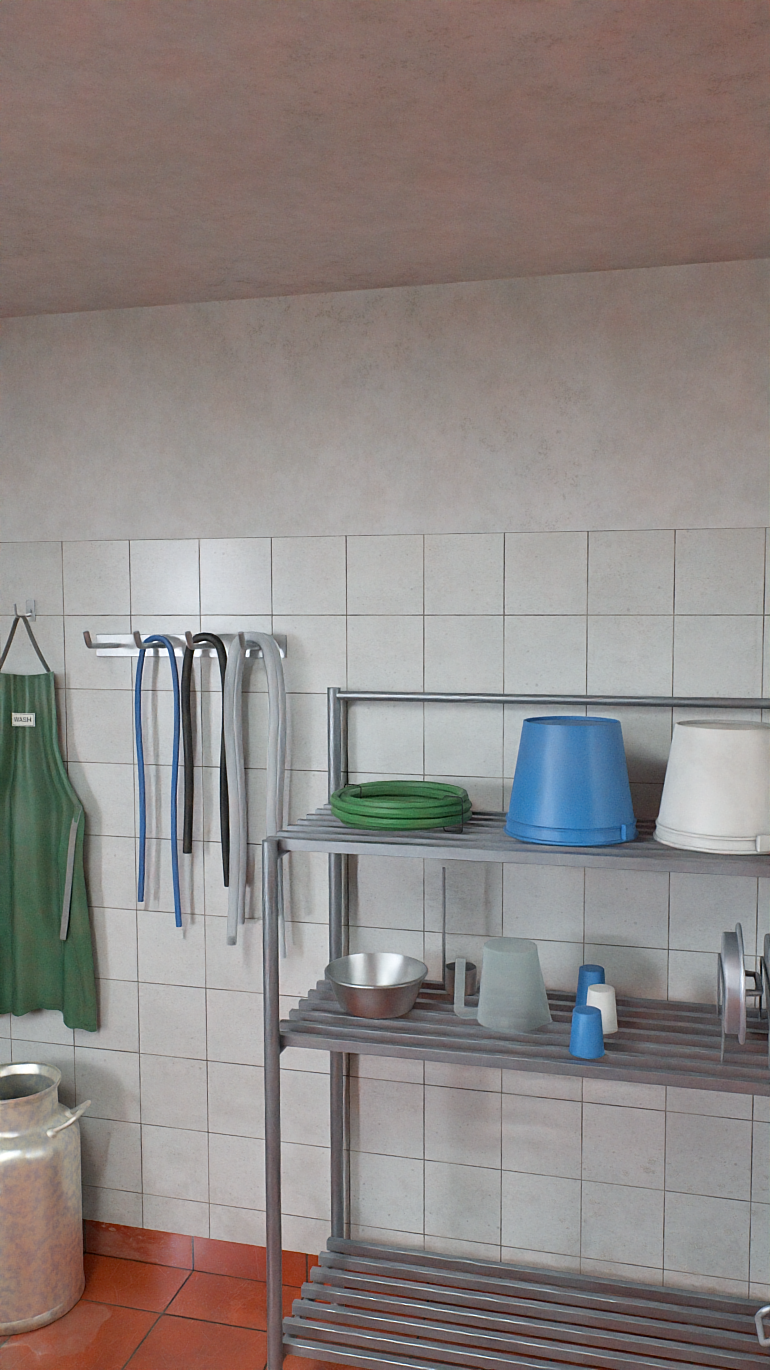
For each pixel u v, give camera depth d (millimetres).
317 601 2825
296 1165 2954
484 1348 2734
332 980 2491
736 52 1560
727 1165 2664
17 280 2648
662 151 1902
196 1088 3013
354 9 1443
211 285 2695
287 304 2788
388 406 2741
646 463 2594
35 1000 3074
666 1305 2582
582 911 2709
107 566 2968
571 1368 2371
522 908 2747
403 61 1582
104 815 3024
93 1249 3133
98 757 3016
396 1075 2863
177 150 1891
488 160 1938
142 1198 3080
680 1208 2700
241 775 2849
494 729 2732
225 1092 2992
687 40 1526
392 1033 2408
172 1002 3013
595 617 2650
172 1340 2767
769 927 2599
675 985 2665
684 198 2124
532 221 2249
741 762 2214
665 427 2578
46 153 1902
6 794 3068
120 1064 3068
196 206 2158
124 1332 2798
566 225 2274
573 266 2552
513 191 2085
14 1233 2769
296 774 2873
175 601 2925
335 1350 2430
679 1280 2714
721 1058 2245
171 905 2992
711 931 2634
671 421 2573
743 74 1625
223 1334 2789
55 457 2984
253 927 2935
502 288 2650
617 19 1470
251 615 2873
